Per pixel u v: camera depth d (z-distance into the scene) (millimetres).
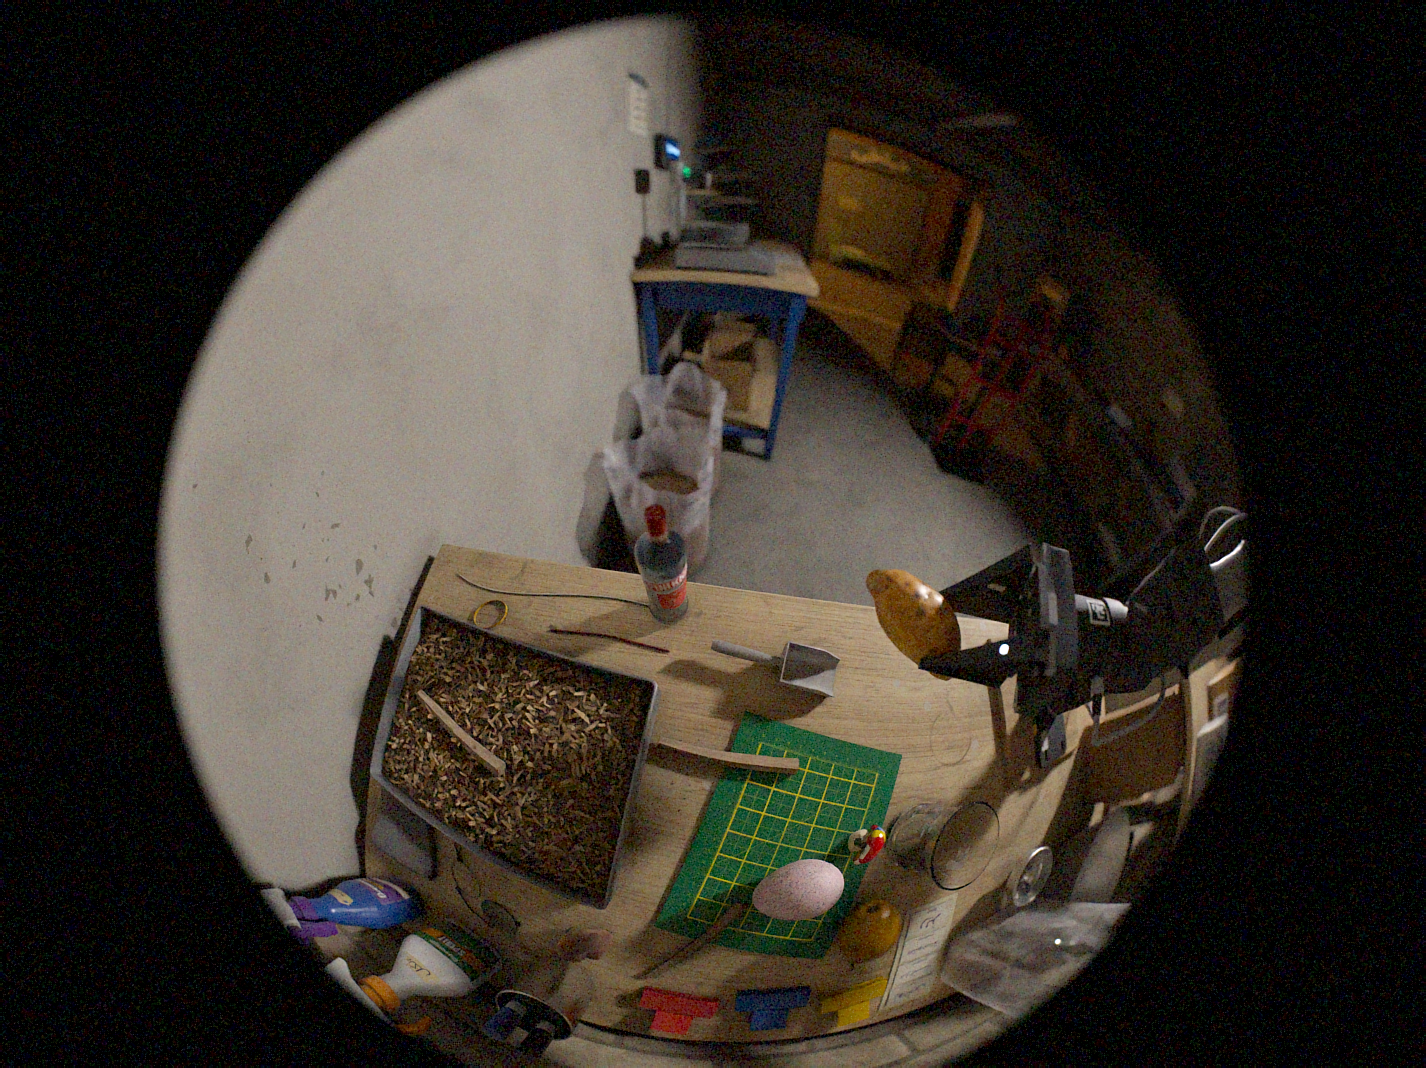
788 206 1988
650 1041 104
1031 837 201
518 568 384
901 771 277
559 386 693
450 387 372
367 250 122
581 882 205
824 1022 112
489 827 220
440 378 345
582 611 360
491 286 364
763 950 183
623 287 862
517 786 241
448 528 442
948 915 173
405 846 189
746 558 1333
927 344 2007
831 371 2109
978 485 1629
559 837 224
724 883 226
